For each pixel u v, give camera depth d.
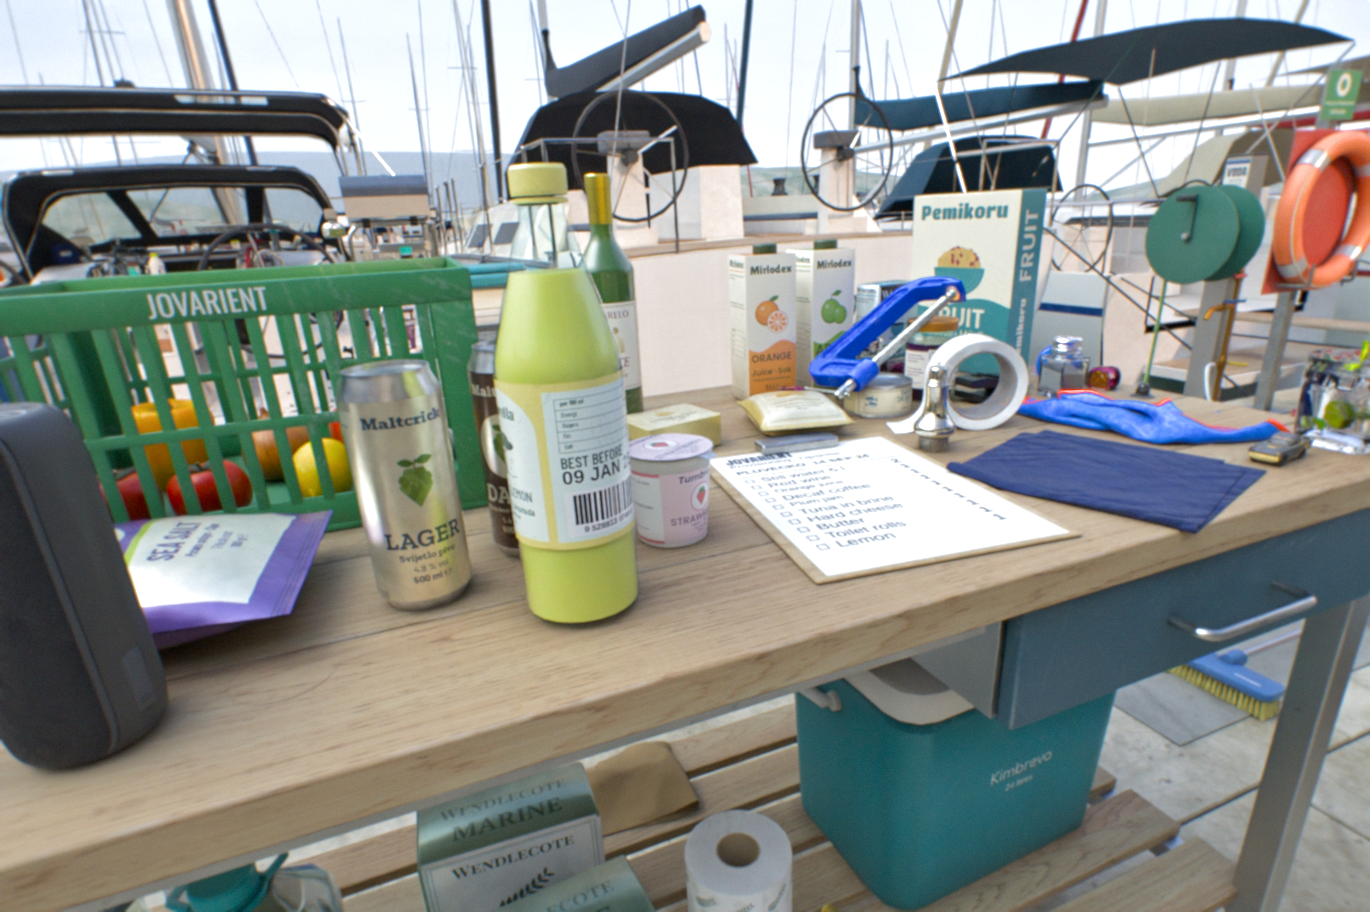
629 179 5.494
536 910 0.752
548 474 0.447
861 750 0.919
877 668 0.870
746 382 1.034
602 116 8.049
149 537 0.503
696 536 0.606
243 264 6.775
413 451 0.482
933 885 0.947
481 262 5.582
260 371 0.610
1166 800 1.436
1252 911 0.950
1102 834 1.057
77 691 0.365
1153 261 3.140
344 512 0.668
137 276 0.800
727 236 6.310
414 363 0.512
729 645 0.463
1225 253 2.872
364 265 0.870
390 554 0.501
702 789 1.176
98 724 0.374
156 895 1.339
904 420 0.919
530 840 0.848
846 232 6.322
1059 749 0.967
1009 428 0.876
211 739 0.400
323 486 0.654
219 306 0.585
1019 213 1.039
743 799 1.152
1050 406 0.906
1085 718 0.969
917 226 1.186
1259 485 0.671
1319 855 1.302
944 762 0.865
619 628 0.488
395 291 0.625
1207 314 3.061
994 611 0.531
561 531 0.460
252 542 0.522
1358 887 1.239
